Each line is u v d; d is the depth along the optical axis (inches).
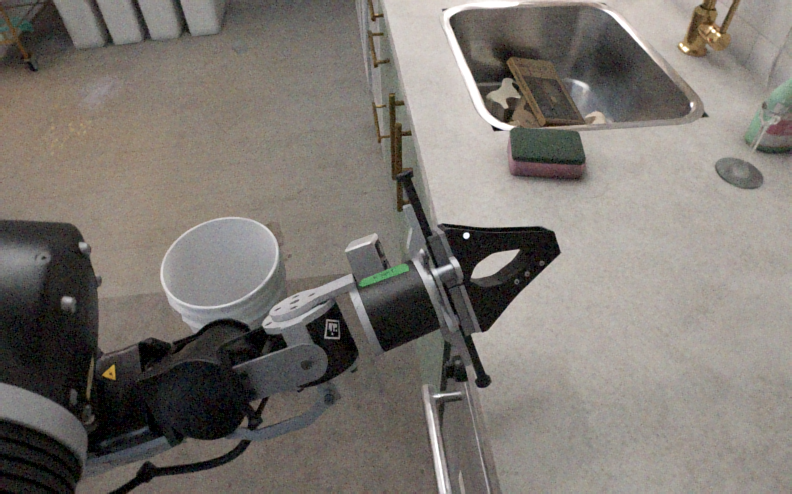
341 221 75.41
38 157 86.73
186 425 14.26
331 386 14.95
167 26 112.71
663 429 18.02
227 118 93.15
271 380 14.24
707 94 32.77
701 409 18.48
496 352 20.30
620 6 41.74
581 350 20.29
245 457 52.62
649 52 36.53
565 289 22.31
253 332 15.39
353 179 81.47
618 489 16.67
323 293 14.95
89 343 9.78
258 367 14.14
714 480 16.74
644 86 37.36
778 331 20.65
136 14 111.39
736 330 20.74
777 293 21.97
